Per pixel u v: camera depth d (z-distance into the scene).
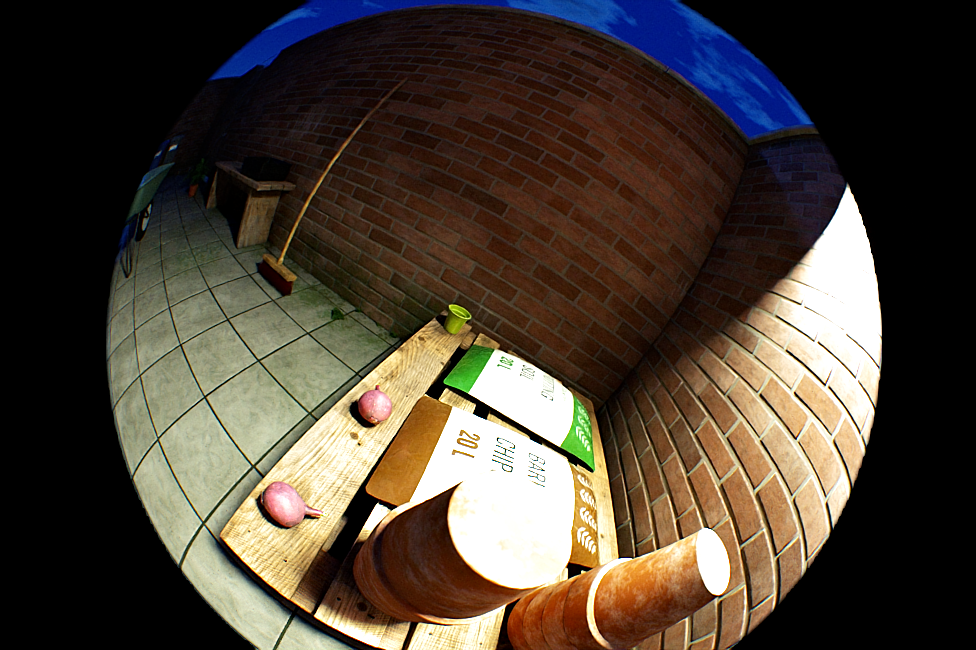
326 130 1.011
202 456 0.310
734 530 0.269
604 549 0.510
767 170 0.460
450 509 0.153
